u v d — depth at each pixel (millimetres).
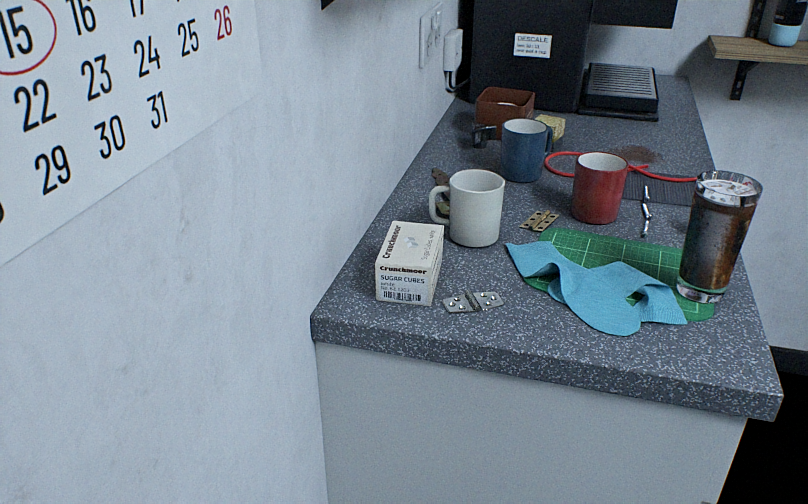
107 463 477
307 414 876
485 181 991
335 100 815
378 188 1051
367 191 997
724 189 811
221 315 611
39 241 386
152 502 542
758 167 1833
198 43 511
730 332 808
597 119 1443
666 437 795
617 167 1043
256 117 623
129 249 468
